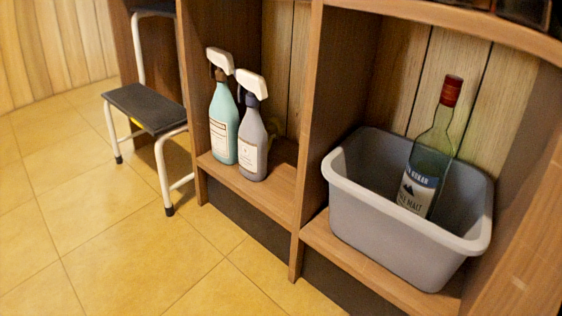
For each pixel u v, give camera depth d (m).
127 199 0.876
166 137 0.730
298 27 0.741
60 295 0.593
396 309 0.517
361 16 0.498
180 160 1.068
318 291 0.659
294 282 0.669
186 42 0.641
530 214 0.289
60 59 1.523
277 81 0.854
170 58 1.105
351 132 0.655
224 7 0.695
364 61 0.579
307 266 0.656
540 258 0.292
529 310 0.316
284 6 0.747
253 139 0.650
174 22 1.036
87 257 0.687
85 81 1.688
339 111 0.554
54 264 0.657
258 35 0.828
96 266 0.669
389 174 0.661
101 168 0.999
